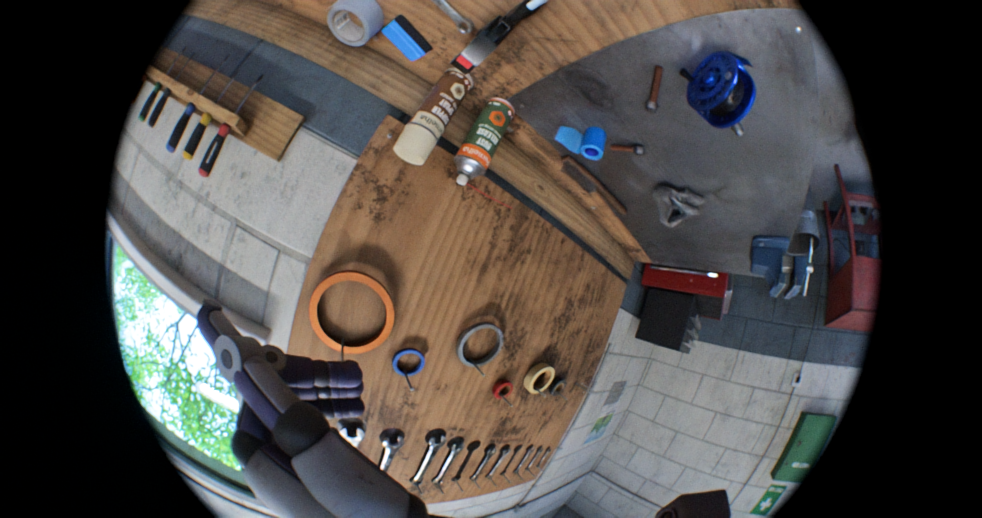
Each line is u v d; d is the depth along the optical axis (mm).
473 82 422
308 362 88
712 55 149
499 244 597
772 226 319
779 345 682
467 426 579
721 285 748
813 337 438
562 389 770
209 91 166
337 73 352
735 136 235
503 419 654
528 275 657
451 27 294
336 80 362
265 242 323
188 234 201
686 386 1152
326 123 370
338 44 324
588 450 1150
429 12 267
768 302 872
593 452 1220
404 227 466
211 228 242
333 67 333
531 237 654
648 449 1093
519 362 666
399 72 414
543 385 698
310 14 250
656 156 400
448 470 548
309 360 90
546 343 725
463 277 548
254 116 259
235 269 282
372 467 54
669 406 1172
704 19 116
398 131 439
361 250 420
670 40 176
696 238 586
